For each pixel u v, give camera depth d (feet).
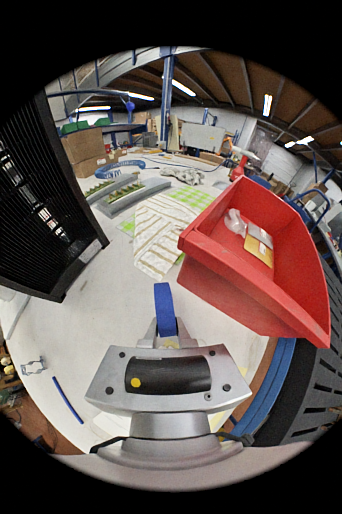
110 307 0.699
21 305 0.477
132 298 0.749
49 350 0.437
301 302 0.459
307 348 0.327
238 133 5.767
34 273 0.377
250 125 4.303
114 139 8.869
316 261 0.434
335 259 1.883
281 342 0.553
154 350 0.282
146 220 1.071
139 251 0.895
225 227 1.182
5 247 0.176
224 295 0.534
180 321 0.493
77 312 0.639
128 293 0.762
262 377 2.231
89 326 0.612
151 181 1.462
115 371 0.191
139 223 0.998
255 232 1.163
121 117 6.613
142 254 0.884
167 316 0.436
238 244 1.078
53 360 0.410
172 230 1.008
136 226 0.982
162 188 1.500
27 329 0.439
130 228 1.048
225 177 2.400
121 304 0.720
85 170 1.740
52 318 0.566
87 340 0.563
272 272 0.963
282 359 0.439
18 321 0.429
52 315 0.577
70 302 0.661
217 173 2.499
